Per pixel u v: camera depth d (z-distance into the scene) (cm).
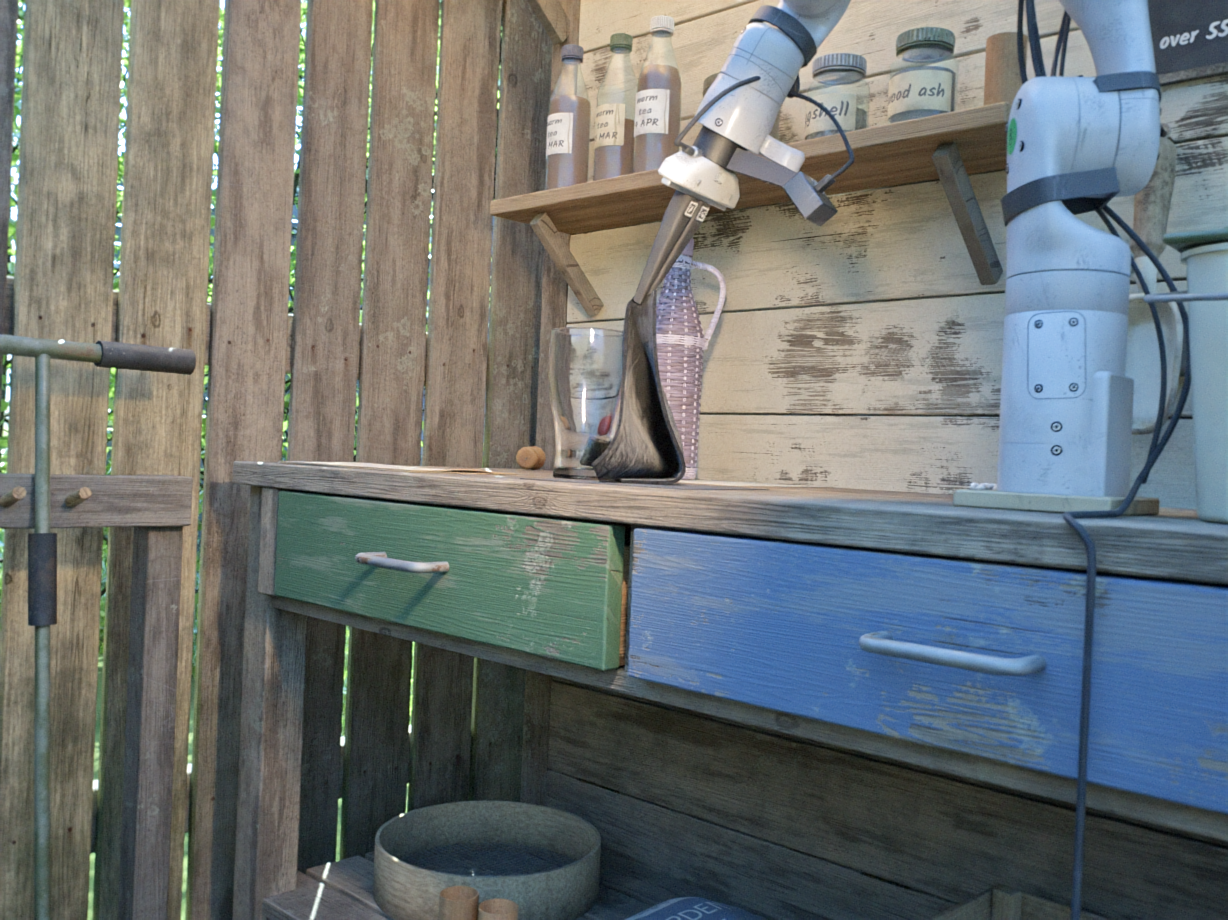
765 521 87.4
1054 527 71.7
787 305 149.8
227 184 154.4
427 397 180.6
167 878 138.4
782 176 108.3
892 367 138.6
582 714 174.4
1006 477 88.7
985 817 128.8
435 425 181.3
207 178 152.2
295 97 161.4
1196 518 86.3
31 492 123.6
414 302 177.6
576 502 101.9
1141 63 86.2
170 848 151.8
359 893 147.0
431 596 116.7
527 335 195.0
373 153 171.3
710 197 113.5
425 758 182.3
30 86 135.6
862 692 81.3
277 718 144.7
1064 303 85.4
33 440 137.3
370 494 124.5
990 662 70.4
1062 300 85.5
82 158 140.2
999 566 74.5
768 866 149.5
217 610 155.6
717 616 90.6
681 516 93.3
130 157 144.7
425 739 182.1
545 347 182.1
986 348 130.2
